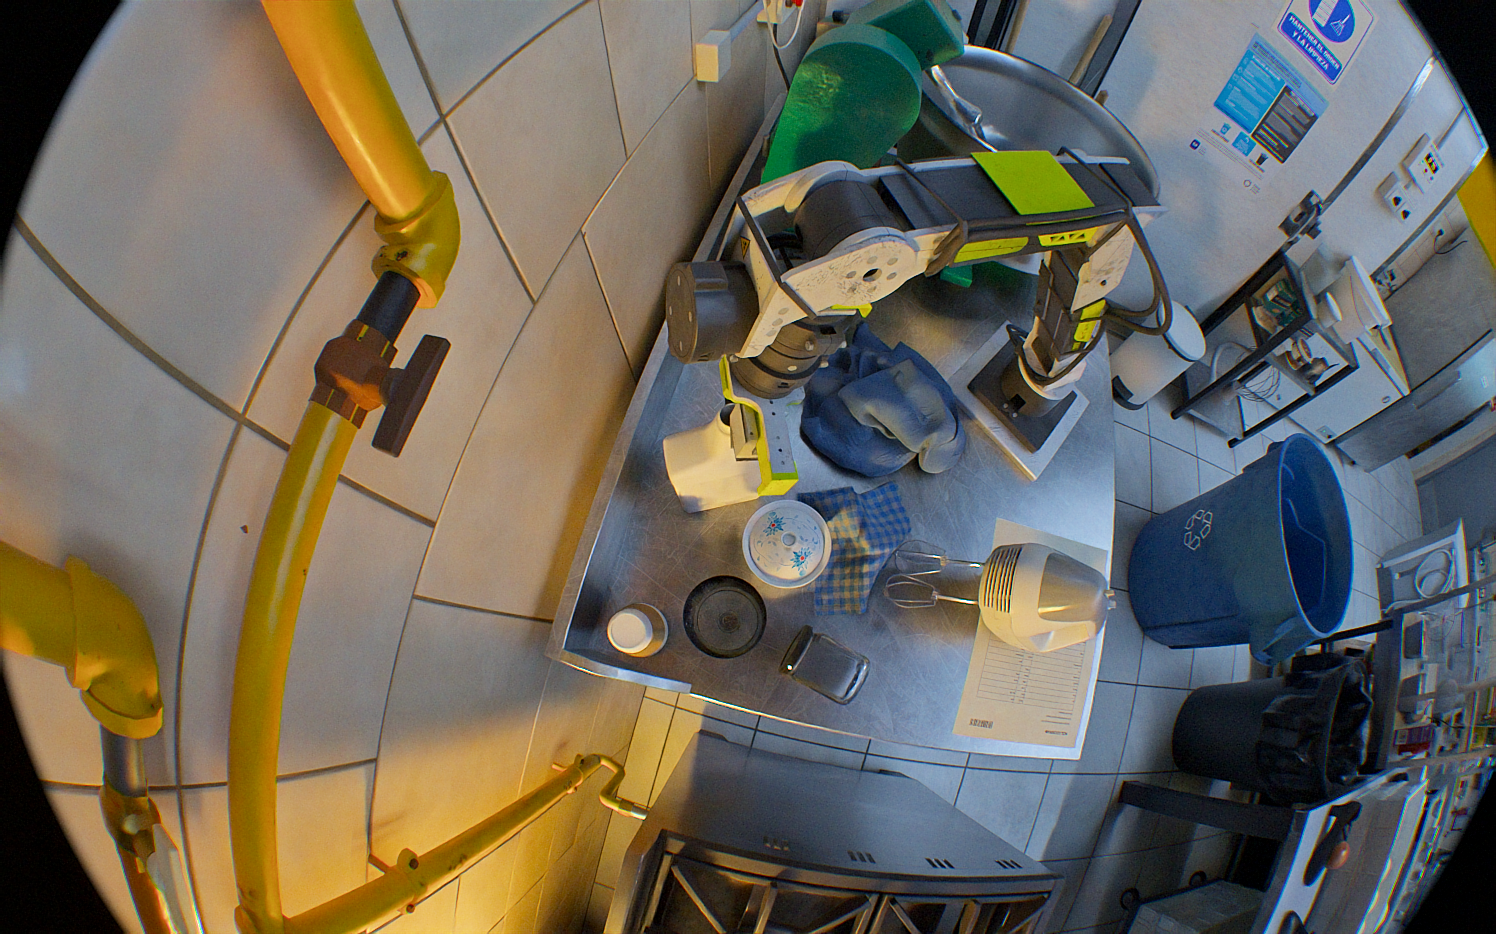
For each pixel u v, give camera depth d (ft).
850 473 2.204
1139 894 3.354
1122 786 4.150
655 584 2.016
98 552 0.182
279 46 0.257
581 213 1.350
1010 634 1.622
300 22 0.209
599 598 1.932
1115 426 5.718
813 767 3.789
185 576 0.356
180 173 0.211
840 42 1.252
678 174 1.991
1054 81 2.106
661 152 1.733
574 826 2.825
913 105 1.410
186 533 0.361
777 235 1.013
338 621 0.741
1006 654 1.954
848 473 2.204
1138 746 4.328
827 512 2.048
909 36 1.398
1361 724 1.877
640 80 1.331
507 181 0.957
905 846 2.112
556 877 2.512
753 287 0.950
